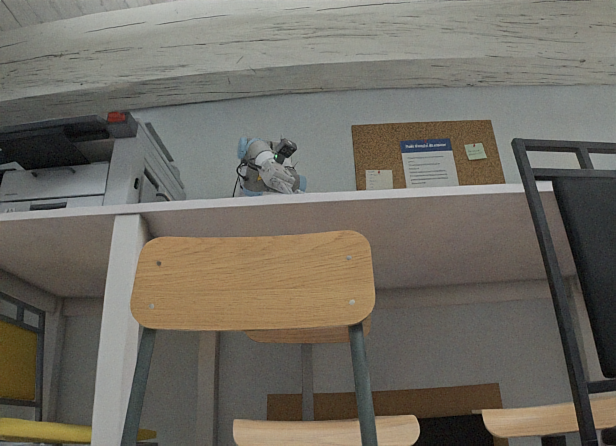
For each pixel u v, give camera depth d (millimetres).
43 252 1232
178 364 1634
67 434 964
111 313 920
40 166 1359
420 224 1091
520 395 1485
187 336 1672
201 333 1591
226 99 2079
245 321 690
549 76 1895
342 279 711
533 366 1518
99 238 1140
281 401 1543
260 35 1952
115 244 980
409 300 1594
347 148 1922
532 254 1317
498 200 975
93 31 2194
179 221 1051
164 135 2033
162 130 2045
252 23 2097
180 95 2019
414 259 1328
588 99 1924
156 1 2209
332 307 688
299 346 1625
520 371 1517
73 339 1701
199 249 761
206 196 1892
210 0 2192
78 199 1311
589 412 600
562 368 1503
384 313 1644
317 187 1863
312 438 862
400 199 966
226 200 992
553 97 1942
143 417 1567
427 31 1886
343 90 2042
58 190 1330
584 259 704
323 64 1870
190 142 2004
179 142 2010
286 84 1971
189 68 1915
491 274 1494
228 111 2051
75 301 1698
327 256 738
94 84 1940
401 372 1558
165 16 2178
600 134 1850
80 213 1013
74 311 1682
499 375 1519
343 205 989
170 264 743
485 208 1013
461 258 1331
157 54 1967
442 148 1858
